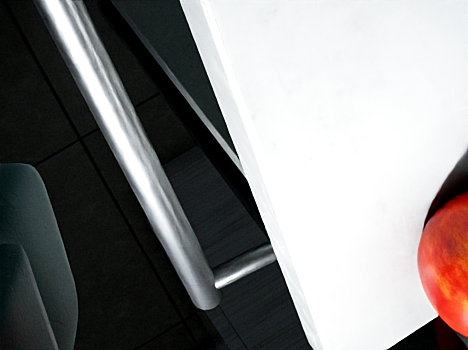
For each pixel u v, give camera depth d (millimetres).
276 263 1557
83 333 1926
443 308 439
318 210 410
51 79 1485
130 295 1919
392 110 390
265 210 421
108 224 1756
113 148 416
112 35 1487
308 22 336
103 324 1938
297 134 372
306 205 404
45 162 1587
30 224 125
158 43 658
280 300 1517
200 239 1616
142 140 416
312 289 447
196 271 491
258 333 1492
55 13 352
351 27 348
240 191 1055
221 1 311
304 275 437
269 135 364
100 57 376
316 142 380
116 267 1844
